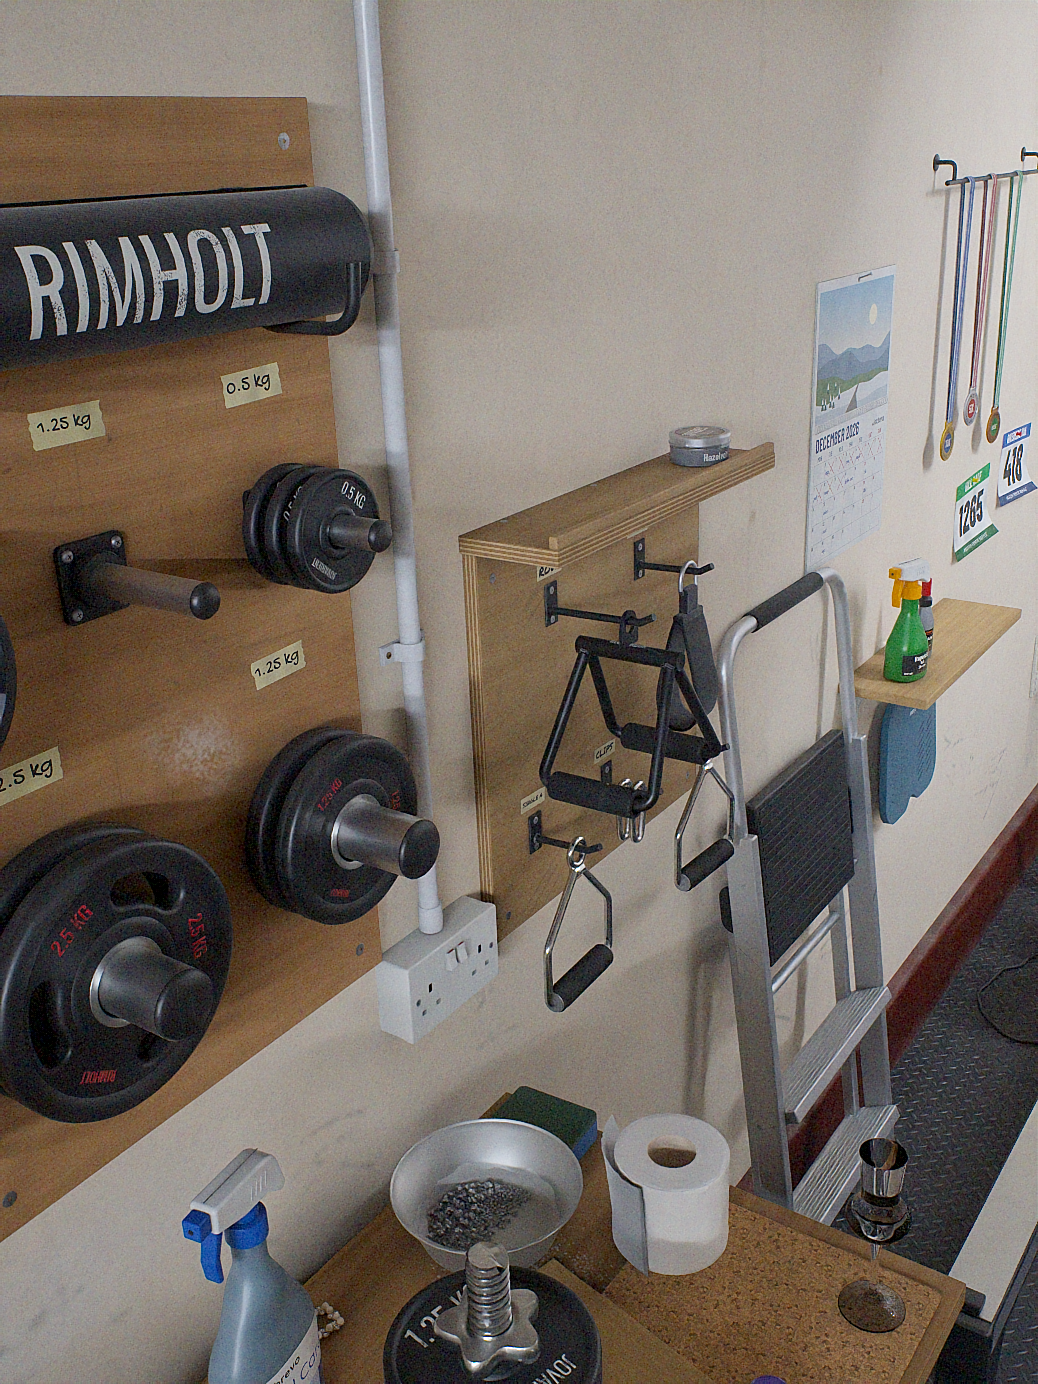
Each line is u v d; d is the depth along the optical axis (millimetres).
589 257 1409
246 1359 1021
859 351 2046
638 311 1509
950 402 2348
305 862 1083
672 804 1812
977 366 2436
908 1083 2807
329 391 1102
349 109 1087
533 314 1346
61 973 889
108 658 966
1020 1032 2950
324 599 1143
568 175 1351
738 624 1842
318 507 1012
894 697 2194
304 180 1037
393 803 1165
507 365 1326
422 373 1222
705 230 1600
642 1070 1889
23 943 857
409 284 1185
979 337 2412
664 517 1405
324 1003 1244
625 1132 1277
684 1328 1183
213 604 879
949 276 2329
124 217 809
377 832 1088
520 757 1443
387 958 1325
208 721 1058
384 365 1156
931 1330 1174
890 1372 1133
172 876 957
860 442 2117
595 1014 1739
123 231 801
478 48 1203
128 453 948
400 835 1077
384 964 1320
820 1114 2496
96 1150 1044
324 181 1079
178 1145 1145
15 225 752
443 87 1175
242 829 1112
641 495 1430
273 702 1115
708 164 1577
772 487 1889
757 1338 1170
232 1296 1027
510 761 1428
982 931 3294
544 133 1306
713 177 1592
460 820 1404
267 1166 1019
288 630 1114
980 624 2483
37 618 911
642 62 1424
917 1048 2913
